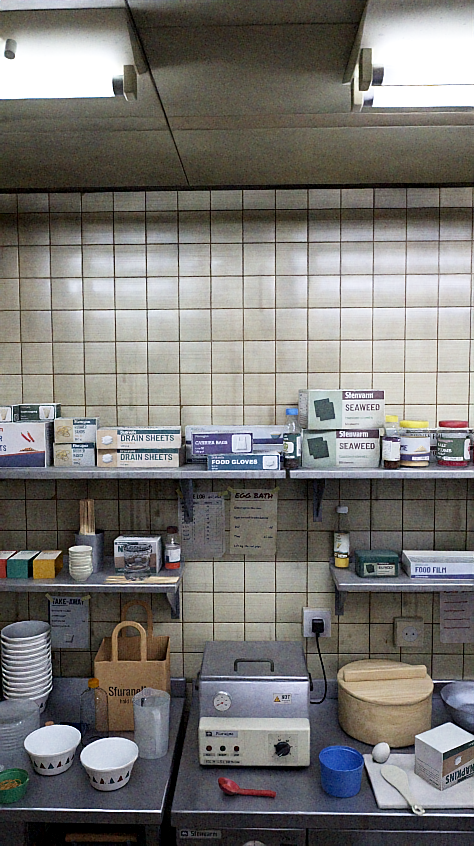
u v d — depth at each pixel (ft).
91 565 6.330
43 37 3.481
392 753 5.921
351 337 6.722
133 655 6.879
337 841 5.229
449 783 5.331
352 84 3.850
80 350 6.812
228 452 6.025
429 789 5.322
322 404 6.112
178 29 3.556
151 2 3.291
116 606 7.001
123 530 6.943
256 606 6.956
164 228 6.698
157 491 6.896
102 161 5.749
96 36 3.474
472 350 6.698
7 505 6.956
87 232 6.724
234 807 5.192
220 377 6.790
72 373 6.836
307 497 6.861
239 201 6.657
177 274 6.729
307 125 4.938
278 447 6.544
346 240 6.654
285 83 4.225
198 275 6.723
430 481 6.805
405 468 6.093
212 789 5.421
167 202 6.678
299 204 6.642
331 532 6.877
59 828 6.876
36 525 6.962
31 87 3.675
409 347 6.713
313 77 4.141
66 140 5.228
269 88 4.297
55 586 6.192
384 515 6.847
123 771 5.395
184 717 7.071
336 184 6.518
